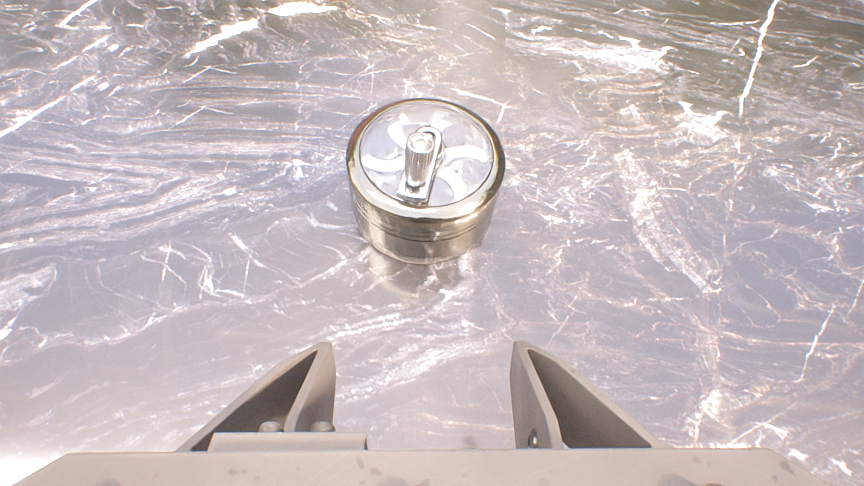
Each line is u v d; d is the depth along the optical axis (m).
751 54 0.303
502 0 0.314
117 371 0.195
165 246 0.221
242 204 0.234
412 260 0.221
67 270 0.213
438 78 0.279
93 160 0.241
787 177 0.259
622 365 0.207
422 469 0.073
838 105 0.286
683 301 0.222
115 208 0.229
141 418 0.187
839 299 0.227
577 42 0.299
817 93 0.290
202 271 0.217
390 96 0.271
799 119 0.279
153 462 0.074
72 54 0.272
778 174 0.260
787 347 0.215
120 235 0.223
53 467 0.073
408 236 0.205
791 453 0.194
